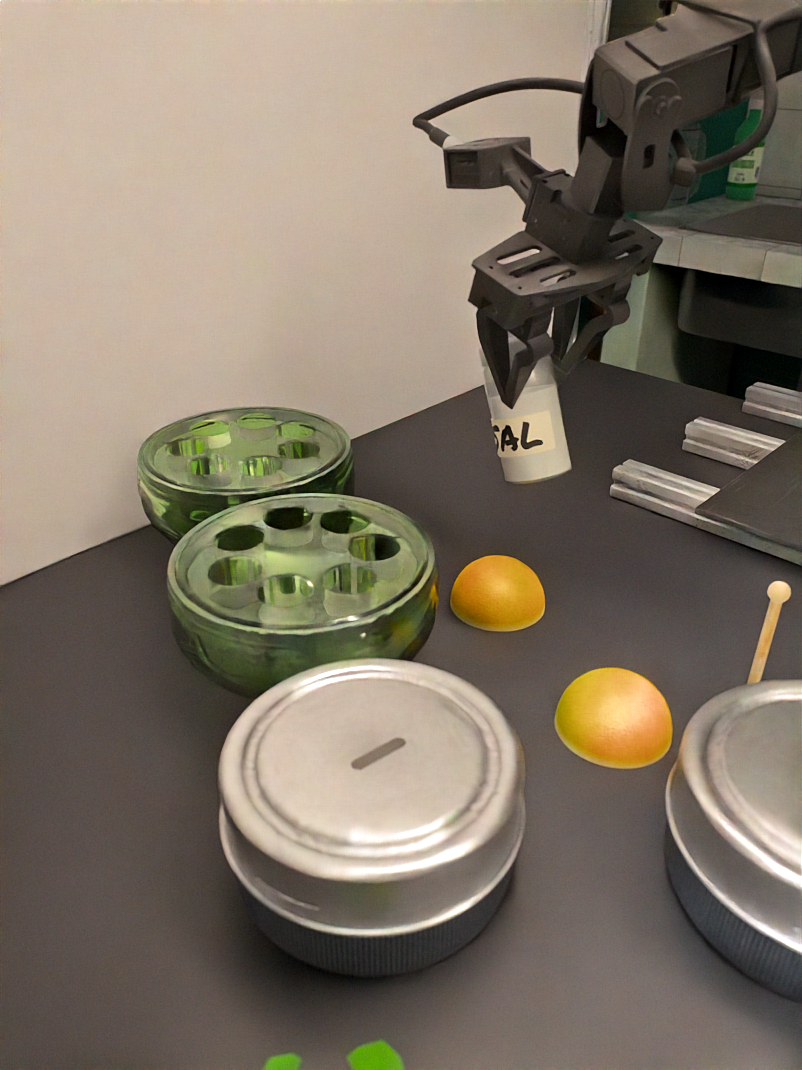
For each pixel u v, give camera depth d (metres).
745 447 0.882
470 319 1.039
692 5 0.484
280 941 0.412
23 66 0.589
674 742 0.554
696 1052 0.387
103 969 0.422
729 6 0.482
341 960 0.400
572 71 1.017
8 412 0.665
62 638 0.649
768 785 0.412
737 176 1.832
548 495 0.845
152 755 0.545
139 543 0.768
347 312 0.888
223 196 0.736
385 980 0.416
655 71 0.460
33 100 0.601
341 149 0.810
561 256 0.553
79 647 0.640
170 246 0.716
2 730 0.565
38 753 0.547
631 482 0.819
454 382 1.059
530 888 0.461
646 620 0.667
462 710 0.458
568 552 0.754
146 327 0.726
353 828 0.390
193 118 0.692
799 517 0.732
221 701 0.588
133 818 0.502
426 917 0.387
